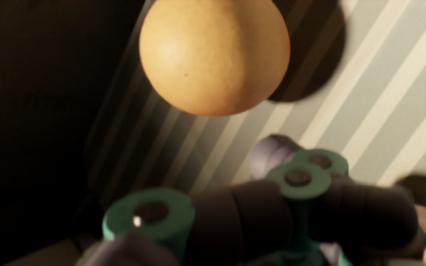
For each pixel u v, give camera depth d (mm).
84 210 375
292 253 87
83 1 379
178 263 71
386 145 215
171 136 304
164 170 308
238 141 269
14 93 387
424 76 204
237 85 197
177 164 300
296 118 245
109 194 345
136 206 77
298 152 116
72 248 346
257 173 120
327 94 233
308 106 240
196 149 290
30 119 416
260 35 199
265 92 213
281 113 251
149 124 317
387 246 83
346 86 227
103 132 349
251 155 123
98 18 400
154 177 314
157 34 194
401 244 84
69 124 453
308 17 240
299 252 87
